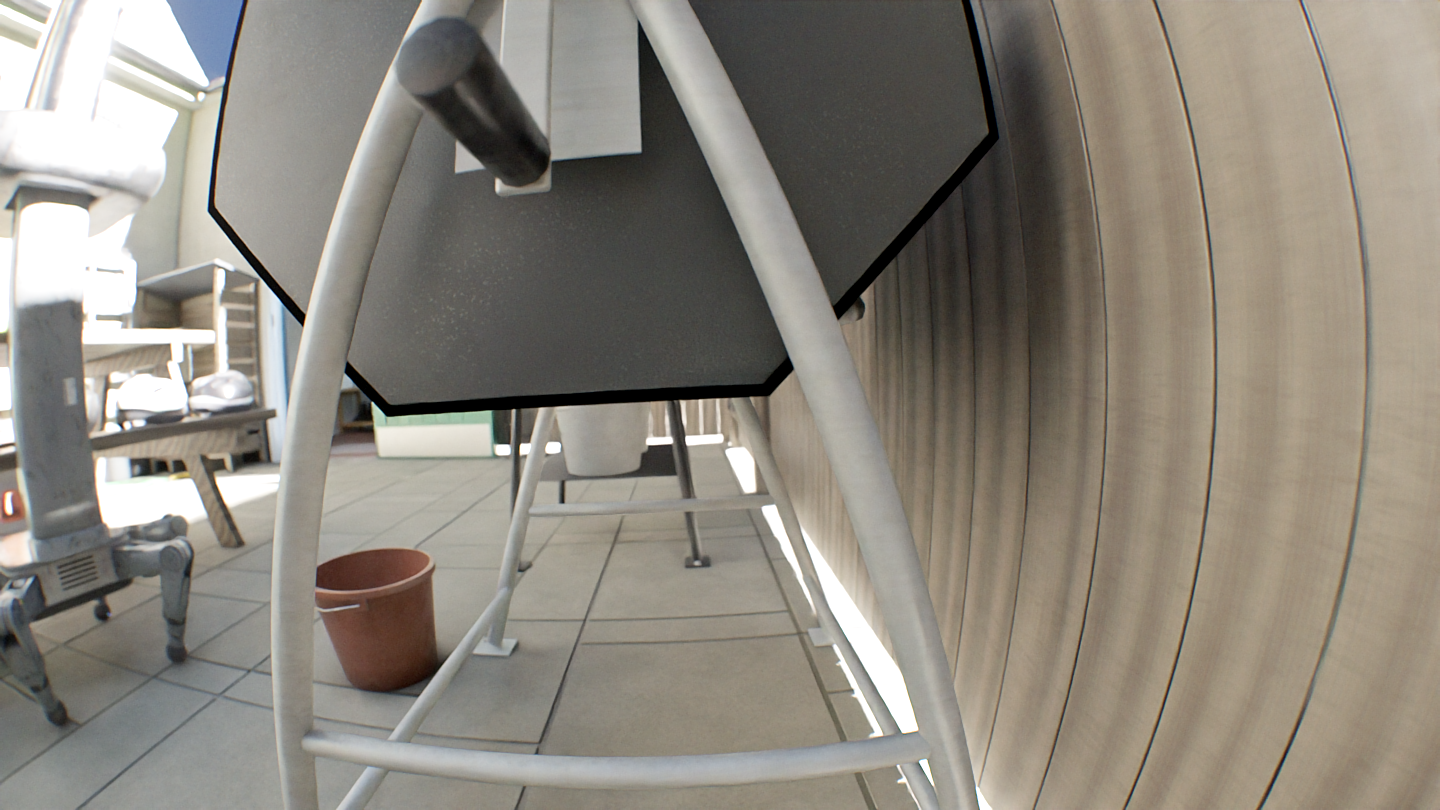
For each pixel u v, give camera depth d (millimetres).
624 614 1092
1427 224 77
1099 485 332
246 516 1852
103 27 469
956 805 285
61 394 540
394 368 305
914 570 265
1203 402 231
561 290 302
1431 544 85
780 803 547
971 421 532
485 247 298
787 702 758
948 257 551
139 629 819
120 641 749
